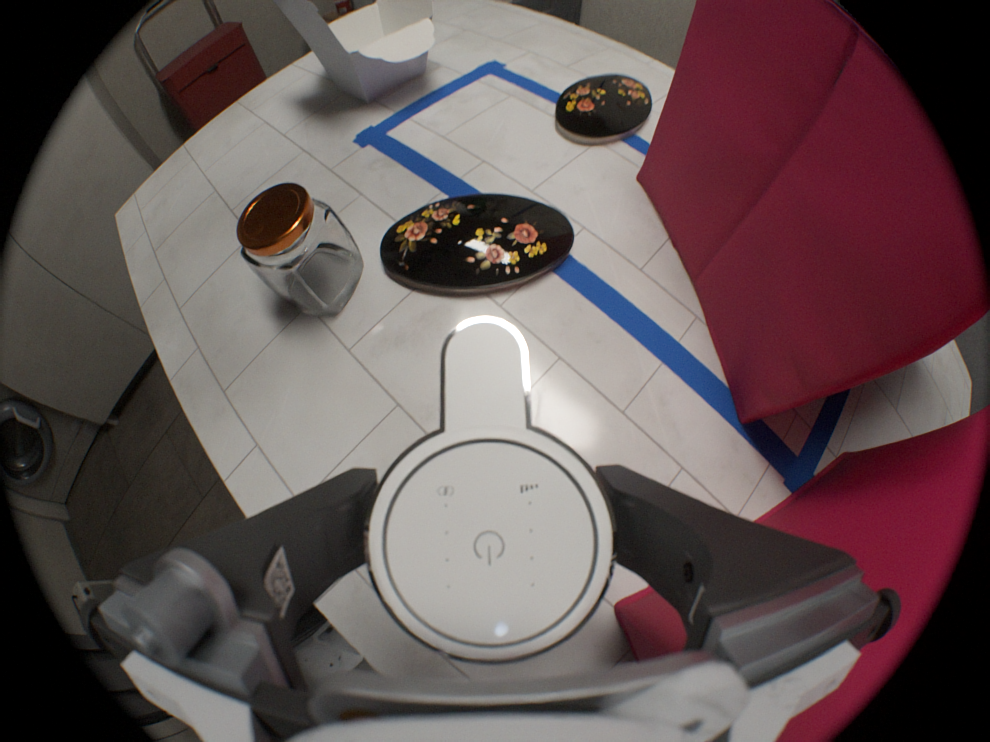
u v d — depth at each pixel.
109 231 0.662
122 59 0.569
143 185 0.412
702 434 0.280
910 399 0.275
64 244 0.537
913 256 0.098
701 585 0.070
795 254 0.184
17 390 0.511
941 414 0.264
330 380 0.303
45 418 0.731
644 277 0.323
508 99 0.405
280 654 0.051
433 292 0.323
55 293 0.574
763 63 0.144
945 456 0.111
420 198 0.357
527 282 0.321
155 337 0.324
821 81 0.112
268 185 0.377
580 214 0.345
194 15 0.706
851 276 0.145
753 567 0.061
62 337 0.658
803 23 0.096
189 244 0.360
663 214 0.331
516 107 0.399
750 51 0.148
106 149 0.508
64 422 0.828
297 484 0.277
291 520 0.086
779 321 0.212
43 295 0.531
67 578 0.673
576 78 0.420
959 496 0.073
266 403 0.298
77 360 0.746
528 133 0.383
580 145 0.375
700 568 0.073
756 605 0.051
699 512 0.088
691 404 0.287
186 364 0.312
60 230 0.502
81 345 0.741
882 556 0.104
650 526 0.097
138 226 0.382
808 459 0.267
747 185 0.208
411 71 0.411
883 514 0.133
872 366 0.142
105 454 1.002
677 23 0.631
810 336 0.187
